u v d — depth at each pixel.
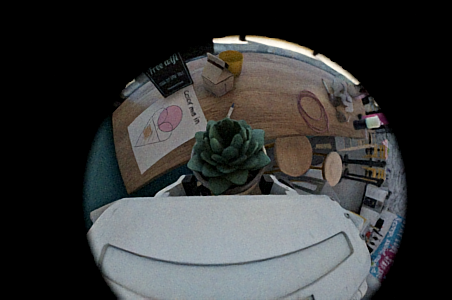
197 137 0.070
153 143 0.175
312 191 0.870
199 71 0.118
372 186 1.615
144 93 0.099
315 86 0.164
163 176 0.481
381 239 1.292
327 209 0.053
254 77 0.151
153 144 0.176
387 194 1.088
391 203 1.003
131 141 0.149
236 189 0.086
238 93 0.170
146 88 0.092
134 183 0.195
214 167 0.074
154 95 0.116
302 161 0.532
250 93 0.174
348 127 0.234
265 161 0.080
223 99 0.172
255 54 0.105
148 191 0.339
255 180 0.088
